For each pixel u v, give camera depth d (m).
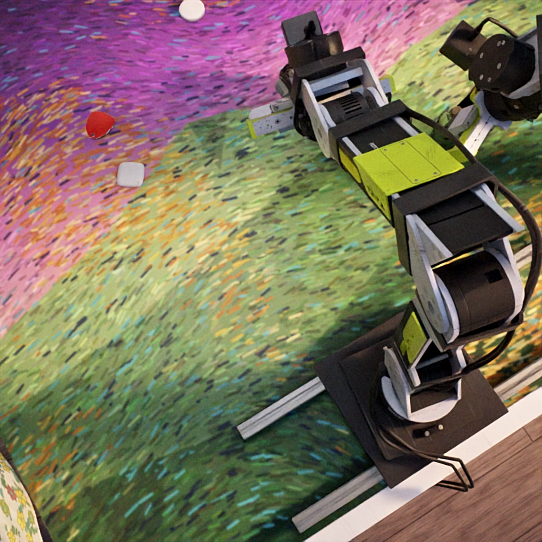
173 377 0.965
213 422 0.948
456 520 1.591
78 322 0.988
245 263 1.007
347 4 1.119
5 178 1.048
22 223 1.029
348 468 0.929
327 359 0.942
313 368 0.940
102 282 1.003
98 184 1.043
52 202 1.037
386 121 0.667
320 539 0.909
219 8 1.121
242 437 0.942
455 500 1.602
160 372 0.967
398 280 0.997
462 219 0.520
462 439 0.911
